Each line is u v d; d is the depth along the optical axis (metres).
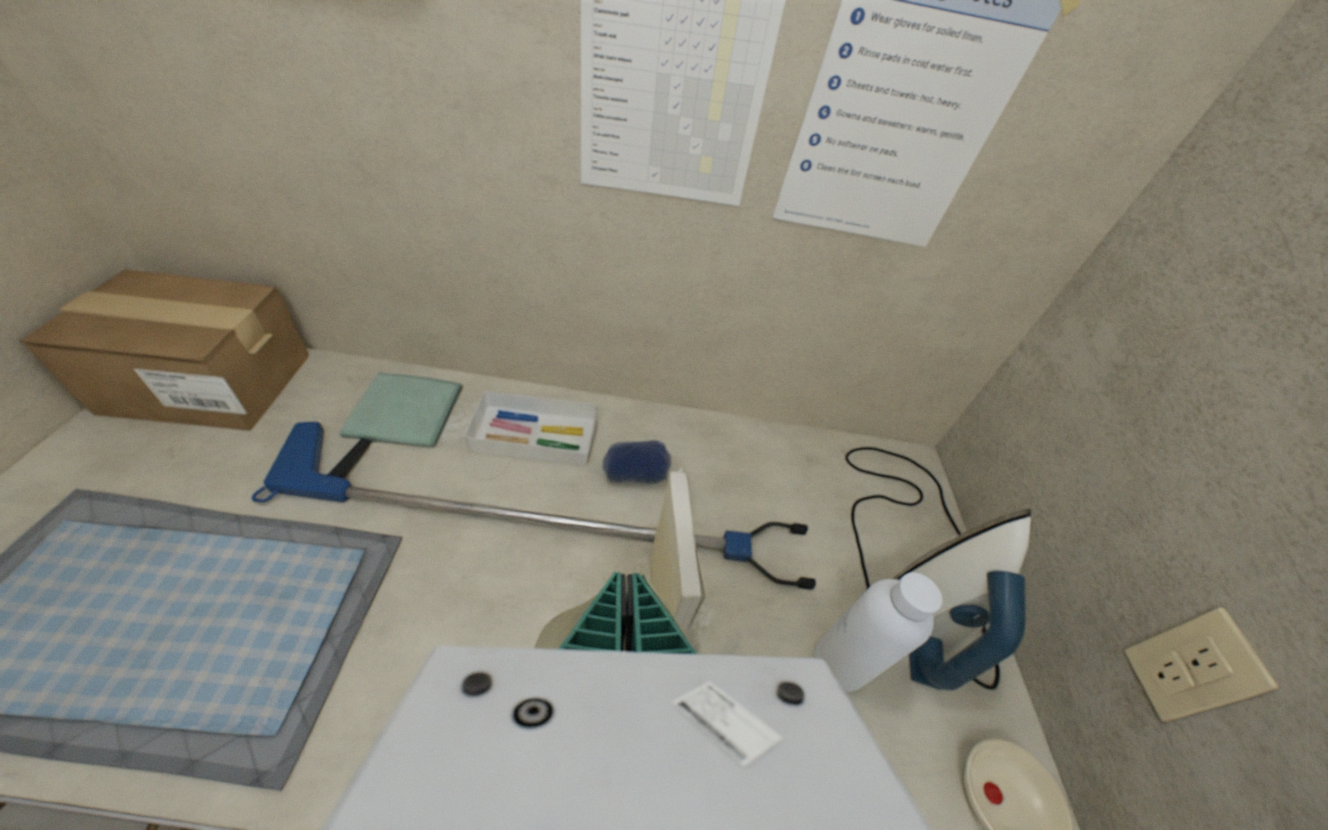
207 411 0.778
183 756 0.518
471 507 0.739
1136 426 0.581
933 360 0.832
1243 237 0.502
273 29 0.594
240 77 0.634
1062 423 0.685
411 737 0.093
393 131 0.662
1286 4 0.492
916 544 0.810
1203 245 0.539
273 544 0.677
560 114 0.627
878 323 0.793
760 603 0.711
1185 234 0.560
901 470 0.916
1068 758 0.601
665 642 0.167
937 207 0.658
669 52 0.569
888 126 0.599
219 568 0.646
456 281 0.818
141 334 0.723
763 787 0.088
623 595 0.194
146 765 0.510
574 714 0.102
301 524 0.705
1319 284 0.438
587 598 0.687
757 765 0.093
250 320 0.782
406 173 0.700
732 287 0.774
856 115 0.594
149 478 0.733
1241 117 0.521
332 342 0.942
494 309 0.850
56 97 0.675
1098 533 0.607
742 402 0.943
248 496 0.732
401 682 0.592
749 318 0.810
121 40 0.619
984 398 0.852
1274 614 0.433
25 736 0.513
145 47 0.621
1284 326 0.458
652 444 0.806
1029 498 0.722
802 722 0.105
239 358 0.769
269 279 0.853
